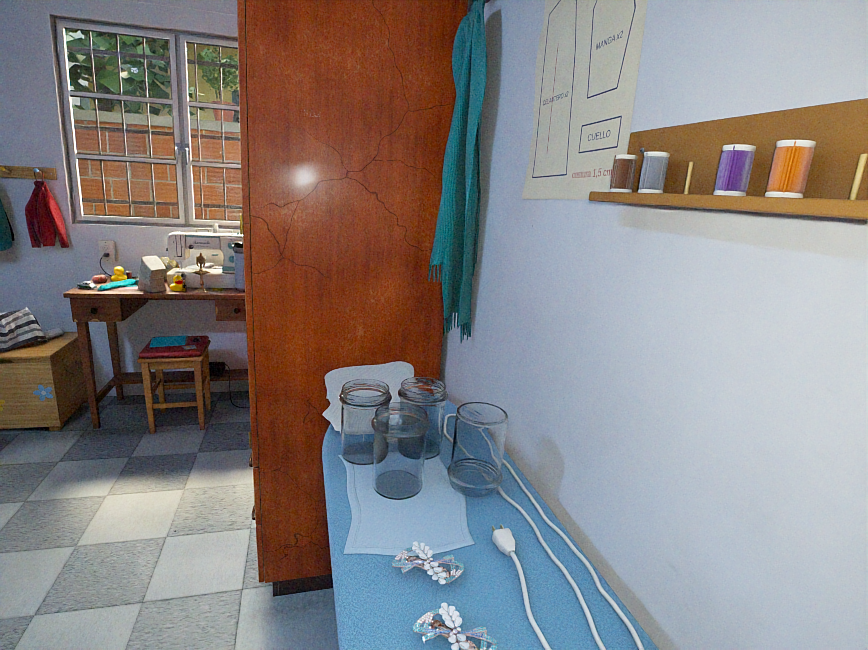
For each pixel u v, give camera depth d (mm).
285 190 1161
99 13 2264
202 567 1590
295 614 1442
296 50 1084
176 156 2517
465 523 654
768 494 433
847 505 367
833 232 377
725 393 480
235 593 1499
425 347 1379
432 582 551
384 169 1211
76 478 1997
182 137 2554
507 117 987
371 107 1162
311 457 1378
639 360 605
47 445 2219
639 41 595
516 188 949
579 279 736
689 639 522
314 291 1248
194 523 1795
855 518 361
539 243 859
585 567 589
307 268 1227
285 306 1239
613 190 571
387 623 493
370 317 1309
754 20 440
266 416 1307
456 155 1098
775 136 410
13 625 1314
